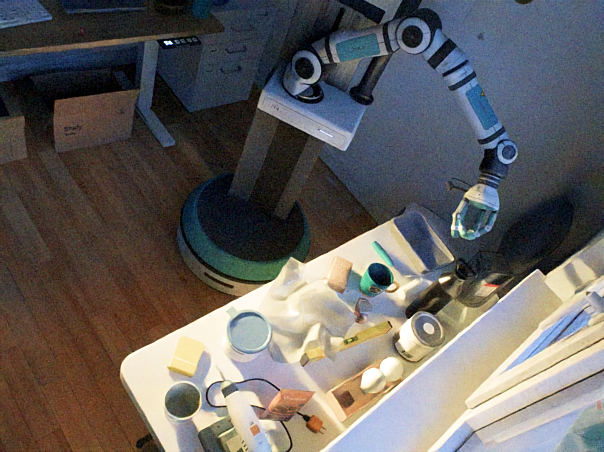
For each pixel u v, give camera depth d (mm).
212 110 2944
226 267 2055
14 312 1877
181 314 2098
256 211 2235
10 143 2190
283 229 2226
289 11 2816
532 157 2059
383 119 2574
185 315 2101
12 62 2507
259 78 3197
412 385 1125
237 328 1221
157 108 2797
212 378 1204
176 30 2044
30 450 1634
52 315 1917
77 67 2744
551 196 2055
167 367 1171
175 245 2293
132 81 2861
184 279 2203
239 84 2907
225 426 1109
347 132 1564
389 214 2769
